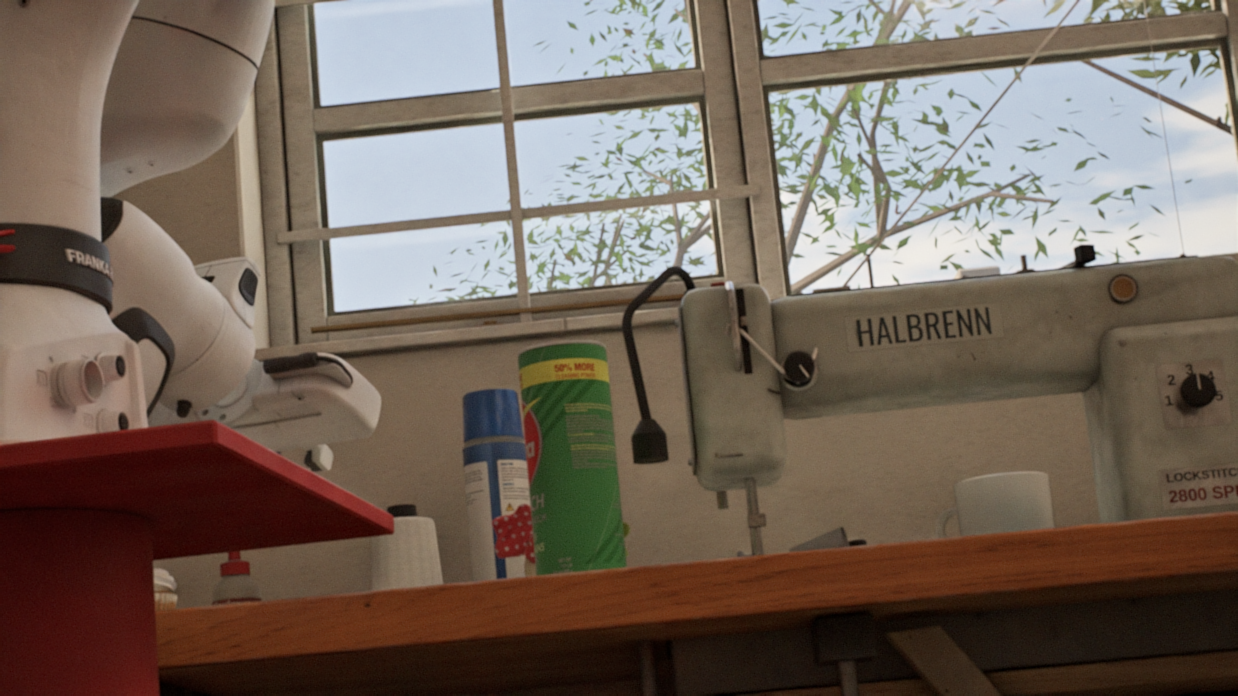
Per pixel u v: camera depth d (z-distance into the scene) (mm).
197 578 2077
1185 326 1692
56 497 1076
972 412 2057
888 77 2265
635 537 2055
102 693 1098
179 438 981
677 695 1612
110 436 987
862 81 2266
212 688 1702
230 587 2073
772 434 1702
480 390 1973
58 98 1180
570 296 2236
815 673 1608
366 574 2066
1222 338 1684
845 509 2046
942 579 1473
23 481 1025
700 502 2058
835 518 2045
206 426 980
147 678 1132
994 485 1888
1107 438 1705
